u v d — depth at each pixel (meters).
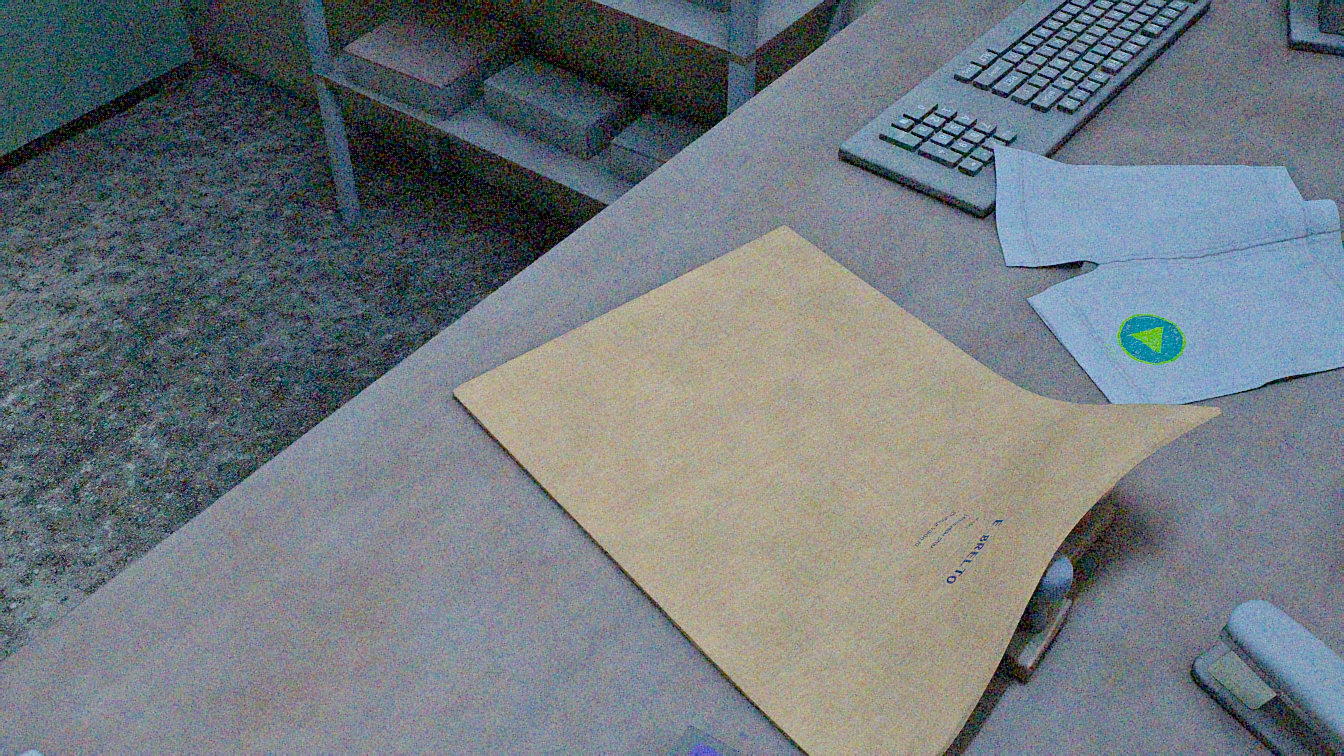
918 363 0.984
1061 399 0.963
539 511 0.887
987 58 1.261
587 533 0.871
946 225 1.109
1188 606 0.832
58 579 1.815
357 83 2.138
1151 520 0.881
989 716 0.775
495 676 0.795
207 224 2.381
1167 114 1.230
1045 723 0.772
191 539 0.869
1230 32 1.336
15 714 0.776
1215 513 0.886
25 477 1.948
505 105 2.039
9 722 0.772
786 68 1.908
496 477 0.908
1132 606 0.832
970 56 1.275
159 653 0.806
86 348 2.147
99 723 0.772
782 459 0.914
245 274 2.281
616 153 1.935
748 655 0.800
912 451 0.920
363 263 2.302
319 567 0.853
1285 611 0.829
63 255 2.317
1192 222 1.081
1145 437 0.797
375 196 2.441
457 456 0.922
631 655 0.805
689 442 0.925
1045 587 0.759
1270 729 0.760
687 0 1.712
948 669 0.760
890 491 0.894
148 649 0.808
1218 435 0.937
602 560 0.857
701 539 0.864
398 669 0.798
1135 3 1.337
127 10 2.498
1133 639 0.814
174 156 2.532
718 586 0.837
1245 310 1.015
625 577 0.847
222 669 0.798
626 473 0.905
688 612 0.822
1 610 1.778
